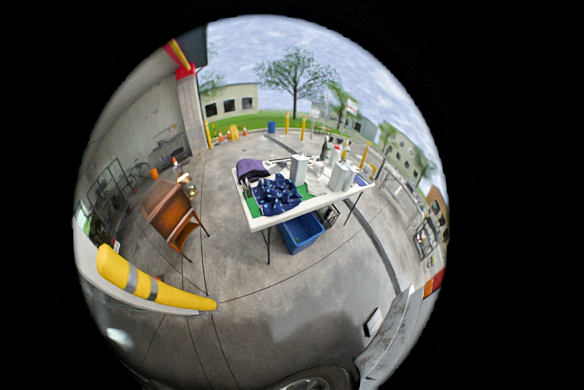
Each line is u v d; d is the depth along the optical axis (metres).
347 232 1.337
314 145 3.445
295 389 0.266
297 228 1.410
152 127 1.914
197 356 0.562
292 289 1.011
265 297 0.983
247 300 0.970
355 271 1.015
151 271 1.059
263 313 0.894
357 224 1.405
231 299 0.973
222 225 1.484
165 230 0.755
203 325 0.792
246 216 0.580
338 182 0.613
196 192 1.488
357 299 0.819
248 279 1.091
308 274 1.083
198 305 0.632
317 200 0.630
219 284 1.057
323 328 0.736
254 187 0.695
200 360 0.539
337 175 0.595
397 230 1.231
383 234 1.242
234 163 2.514
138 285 0.214
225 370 0.513
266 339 0.743
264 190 0.627
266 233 1.393
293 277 1.080
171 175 2.663
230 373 0.496
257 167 0.697
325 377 0.245
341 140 0.862
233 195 1.818
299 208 0.596
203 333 0.741
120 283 0.130
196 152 3.374
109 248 0.114
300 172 0.619
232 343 0.712
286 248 1.270
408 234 1.101
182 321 0.775
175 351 0.521
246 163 0.761
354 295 0.857
